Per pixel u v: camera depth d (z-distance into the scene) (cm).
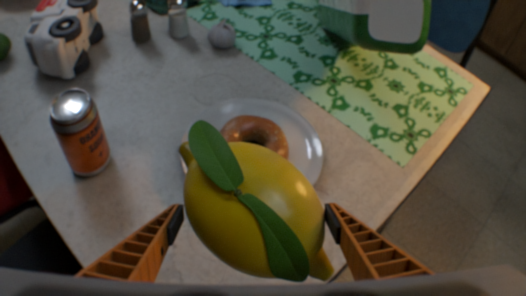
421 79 75.2
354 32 56.6
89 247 48.4
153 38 74.4
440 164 160.0
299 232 17.5
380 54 78.2
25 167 54.1
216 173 17.5
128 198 53.5
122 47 72.1
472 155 165.1
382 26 55.6
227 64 71.6
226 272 49.0
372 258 13.8
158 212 52.8
